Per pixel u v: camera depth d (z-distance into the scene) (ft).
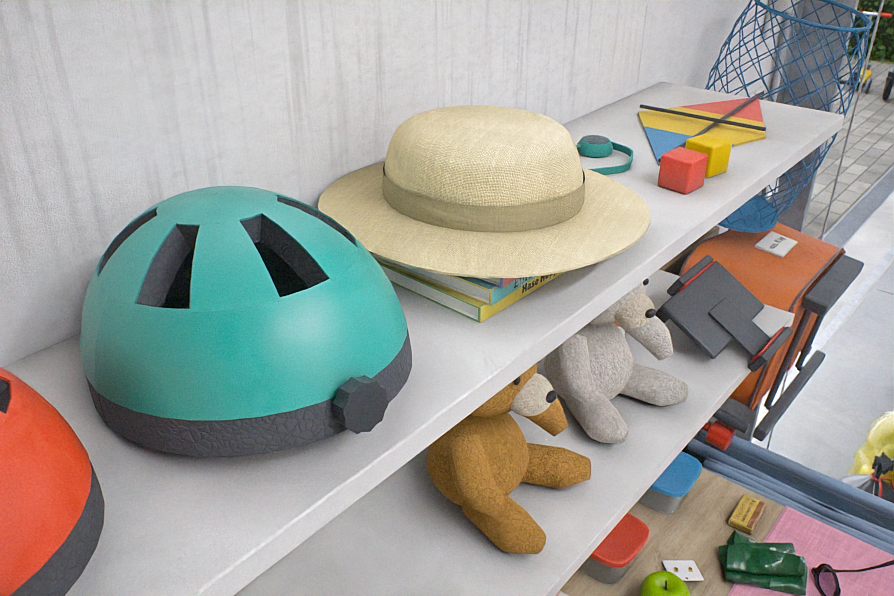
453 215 2.028
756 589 3.959
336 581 2.545
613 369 3.187
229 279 1.449
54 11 1.662
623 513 2.857
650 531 4.302
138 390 1.470
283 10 2.103
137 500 1.442
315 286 1.485
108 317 1.529
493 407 2.512
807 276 4.338
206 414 1.428
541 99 3.200
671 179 2.706
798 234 4.735
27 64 1.654
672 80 4.090
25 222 1.756
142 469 1.513
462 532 2.726
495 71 2.904
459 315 2.007
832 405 9.540
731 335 3.643
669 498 4.518
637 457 3.060
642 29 3.666
